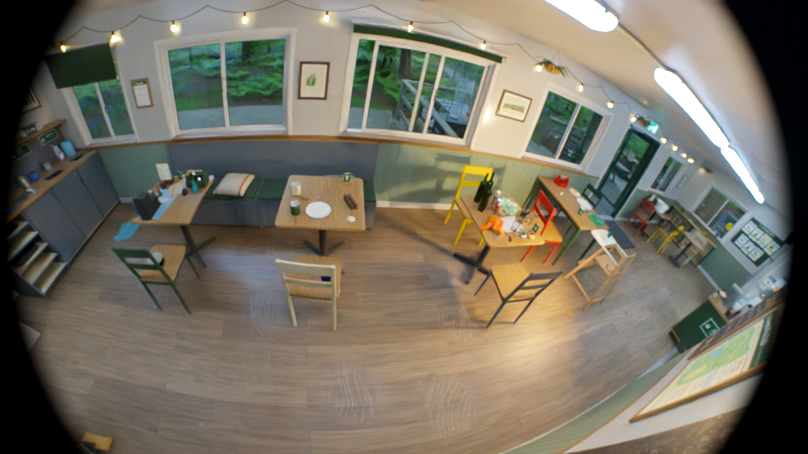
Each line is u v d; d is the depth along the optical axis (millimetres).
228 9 1536
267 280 2300
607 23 562
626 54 925
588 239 3896
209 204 2403
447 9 1931
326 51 2069
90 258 1728
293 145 2623
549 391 1862
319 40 1979
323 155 2769
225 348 1691
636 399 976
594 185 3884
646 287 3202
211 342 1684
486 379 1941
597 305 2758
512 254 3229
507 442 1498
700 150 3064
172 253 1716
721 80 454
